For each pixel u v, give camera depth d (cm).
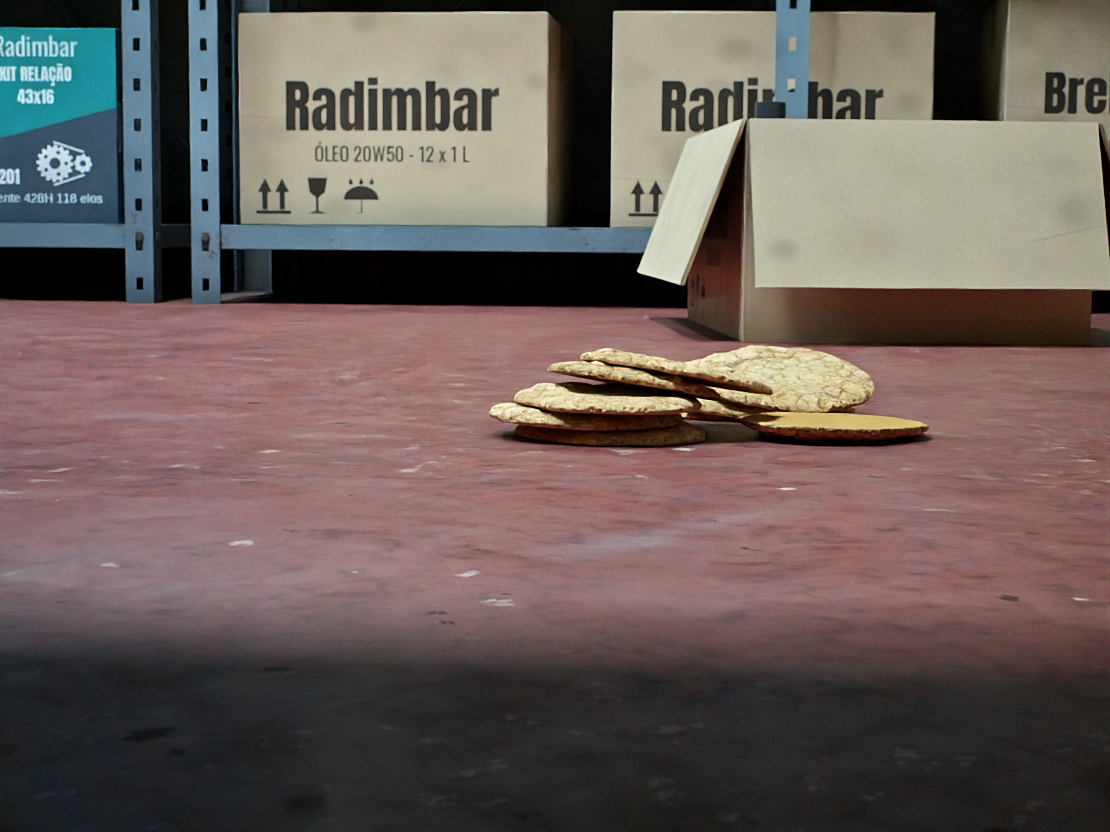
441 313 217.9
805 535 64.4
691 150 200.1
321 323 194.6
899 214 165.3
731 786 35.6
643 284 276.4
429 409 106.5
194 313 213.2
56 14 280.4
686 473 80.1
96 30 239.3
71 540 62.1
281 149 239.8
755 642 47.8
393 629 49.0
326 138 239.0
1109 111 231.1
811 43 232.2
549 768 36.6
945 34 268.7
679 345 164.2
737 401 100.5
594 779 35.9
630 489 75.1
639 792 35.1
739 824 33.3
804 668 45.1
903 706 41.6
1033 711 41.2
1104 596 54.2
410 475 78.7
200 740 38.4
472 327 189.5
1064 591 54.8
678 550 61.2
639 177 234.9
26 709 40.7
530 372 133.3
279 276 280.1
